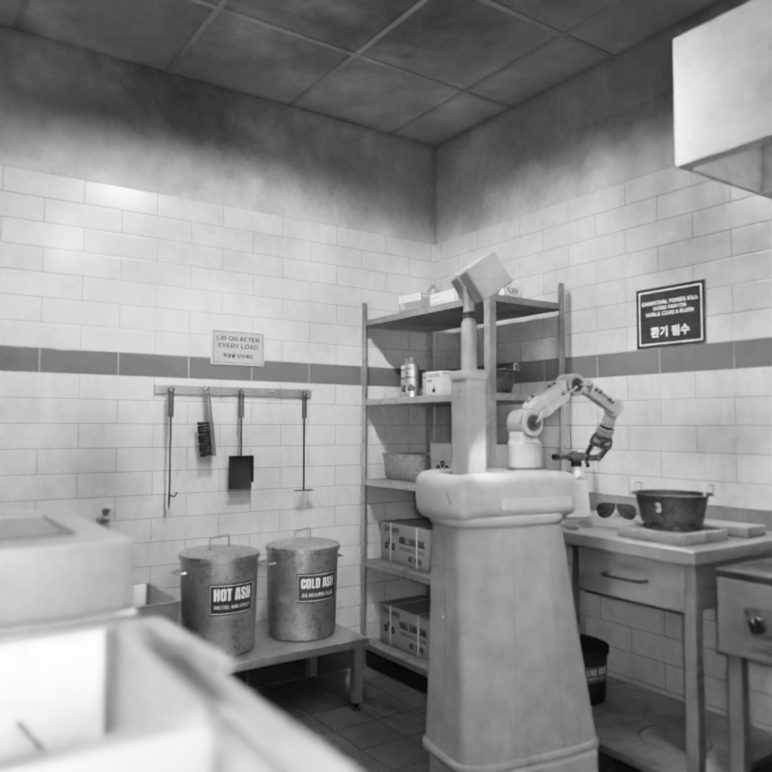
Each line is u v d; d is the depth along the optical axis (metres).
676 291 2.765
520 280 3.460
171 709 0.943
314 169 3.604
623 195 2.987
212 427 3.176
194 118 3.264
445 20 2.790
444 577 2.168
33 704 1.118
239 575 2.843
